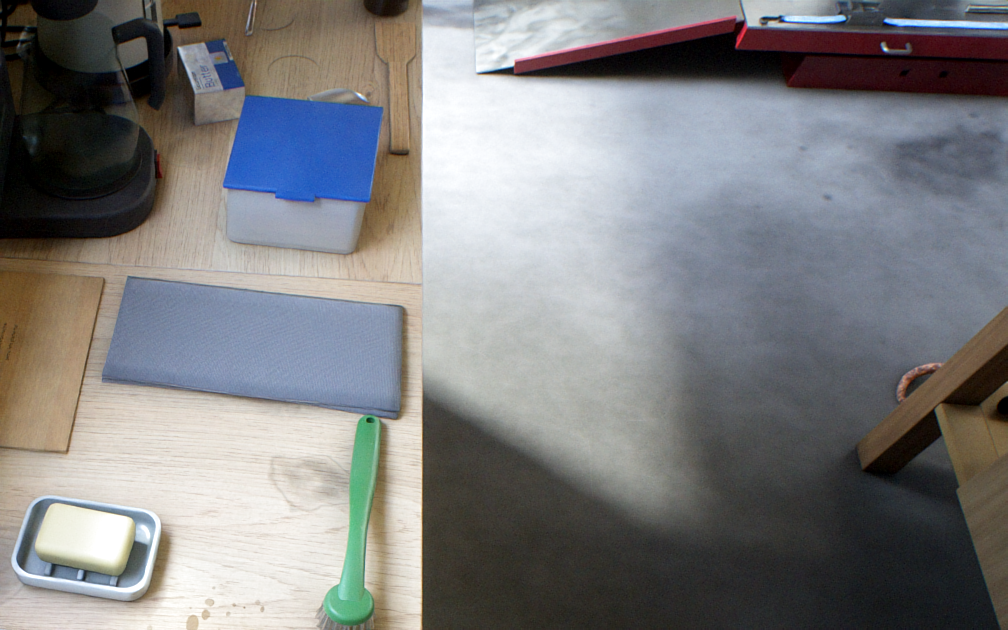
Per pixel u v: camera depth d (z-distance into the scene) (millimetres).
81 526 772
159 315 920
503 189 2306
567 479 1896
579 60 2450
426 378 2034
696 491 1871
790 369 2007
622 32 2423
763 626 1726
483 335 2086
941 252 2150
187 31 1157
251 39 1144
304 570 790
